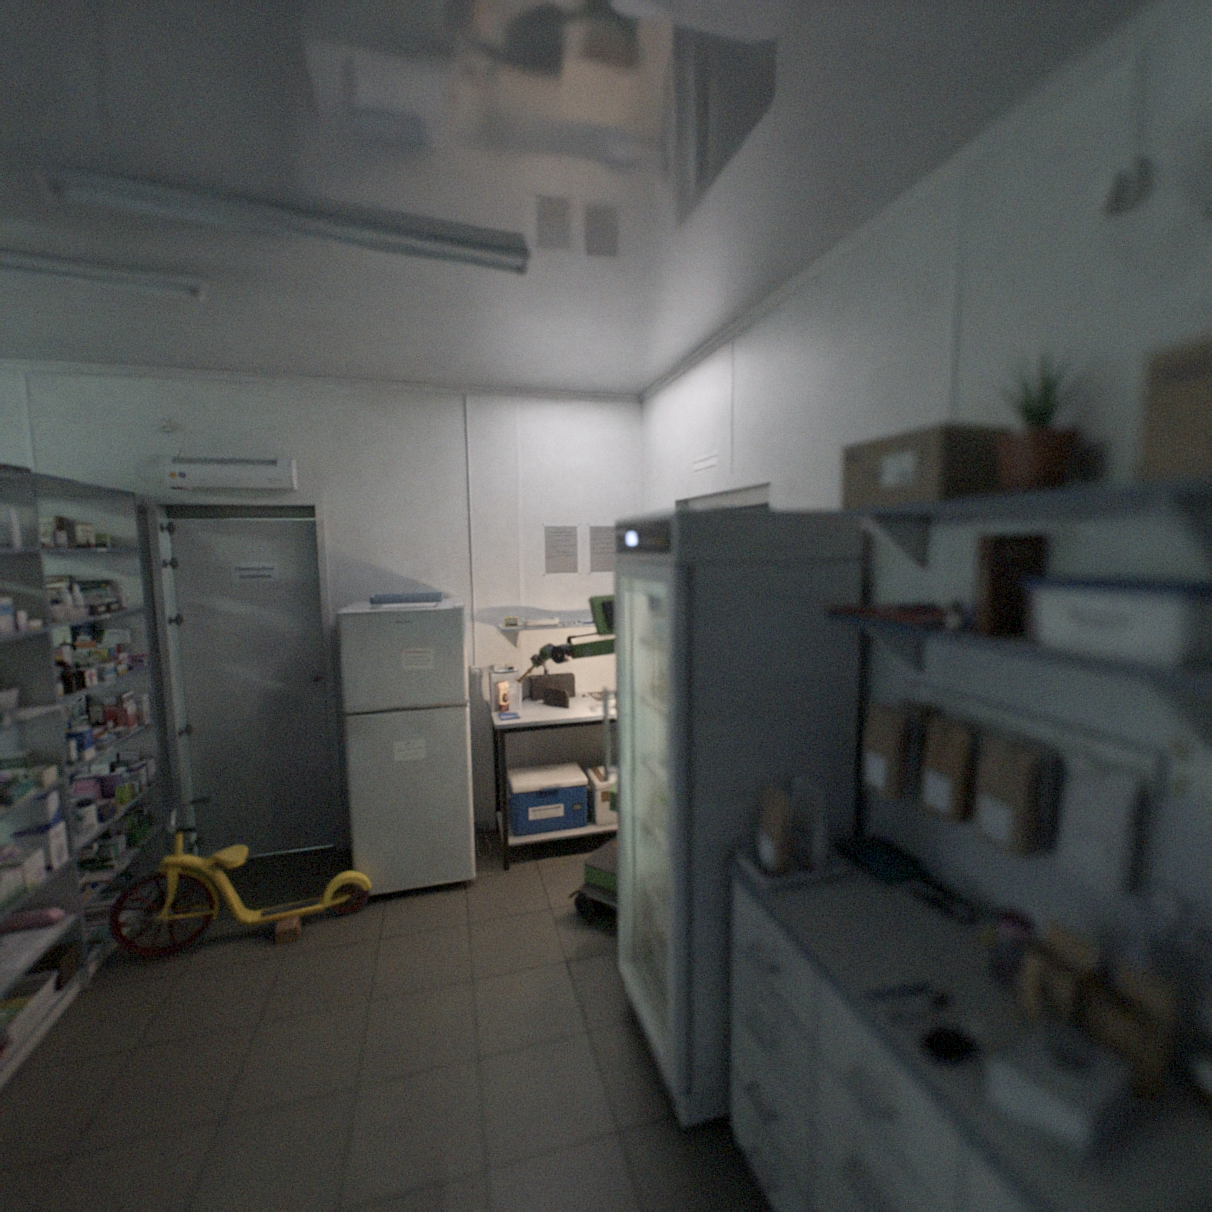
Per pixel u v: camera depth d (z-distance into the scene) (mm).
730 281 2185
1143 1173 861
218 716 3427
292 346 2827
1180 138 890
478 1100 1972
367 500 3472
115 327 2560
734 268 2082
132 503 3037
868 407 1838
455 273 2094
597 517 3852
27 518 2286
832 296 1981
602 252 1957
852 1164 1223
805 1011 1392
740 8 1071
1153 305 1103
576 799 3540
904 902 1516
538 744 3892
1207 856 1057
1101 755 1207
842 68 1210
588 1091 2000
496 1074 2069
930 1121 1032
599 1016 2318
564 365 3177
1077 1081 928
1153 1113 951
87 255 1935
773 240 1893
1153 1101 971
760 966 1513
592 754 4000
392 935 2818
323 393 3357
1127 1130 924
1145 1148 897
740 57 1179
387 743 3009
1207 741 1019
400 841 3073
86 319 2468
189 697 3378
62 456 3062
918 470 1379
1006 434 1194
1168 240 1046
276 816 3563
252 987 2494
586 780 3548
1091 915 1254
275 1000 2421
